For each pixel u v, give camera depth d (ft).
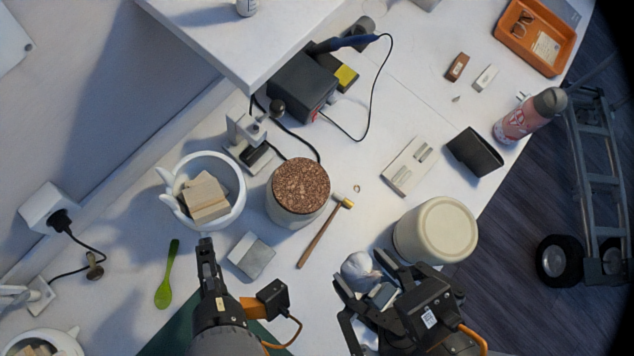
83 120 1.663
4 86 1.190
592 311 4.886
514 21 2.857
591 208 4.467
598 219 5.325
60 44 1.259
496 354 3.297
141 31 1.543
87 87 1.530
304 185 1.992
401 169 2.403
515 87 2.672
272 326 2.181
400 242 2.142
